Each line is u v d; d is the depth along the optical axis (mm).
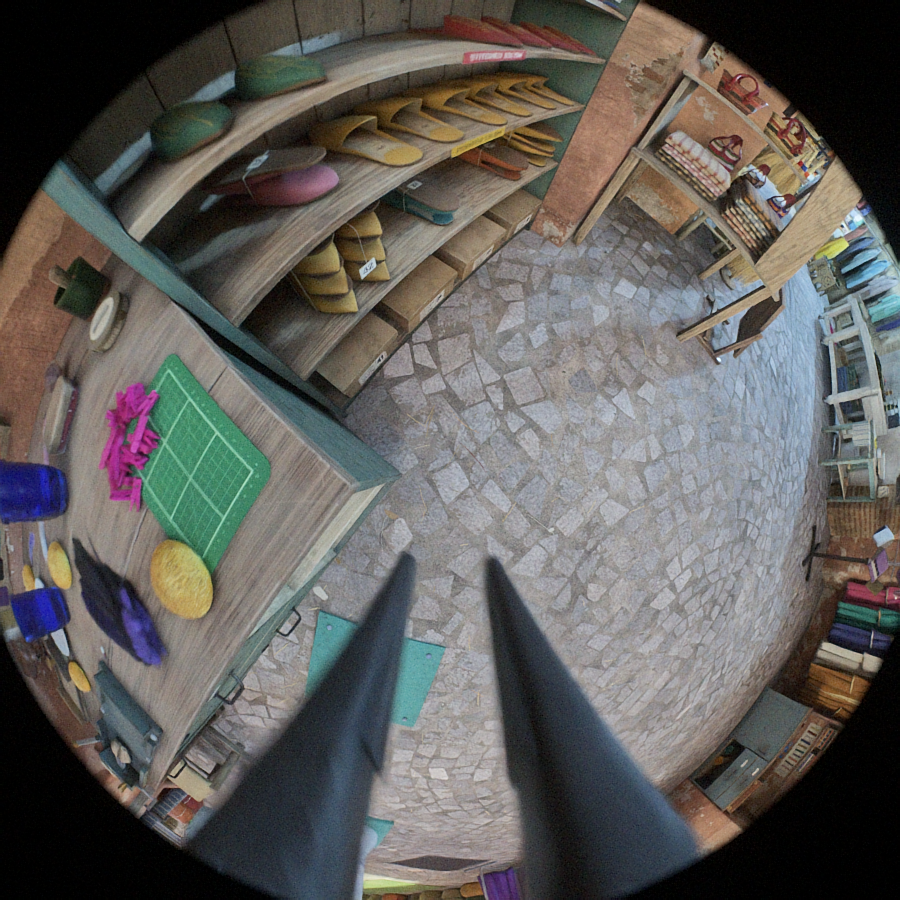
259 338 589
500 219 910
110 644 163
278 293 601
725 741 976
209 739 781
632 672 1010
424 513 1006
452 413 1036
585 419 1076
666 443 1099
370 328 826
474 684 963
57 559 139
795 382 1282
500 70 421
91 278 153
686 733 995
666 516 1074
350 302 585
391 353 1007
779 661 1114
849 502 956
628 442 1085
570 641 1003
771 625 1110
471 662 969
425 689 934
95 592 164
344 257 527
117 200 103
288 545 206
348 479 218
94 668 143
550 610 1010
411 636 965
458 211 654
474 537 1012
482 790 895
